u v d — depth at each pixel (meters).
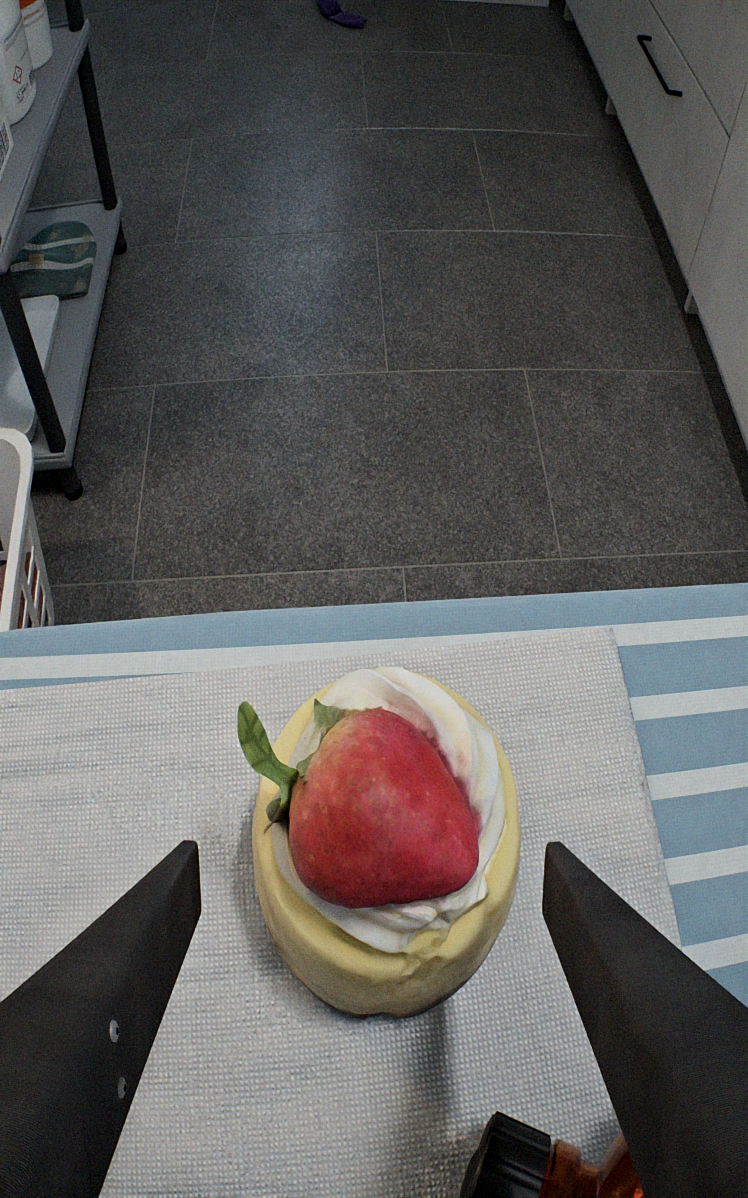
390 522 1.352
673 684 0.269
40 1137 0.079
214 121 1.916
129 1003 0.113
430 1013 0.217
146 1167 0.193
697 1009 0.105
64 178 1.798
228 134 1.888
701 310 1.529
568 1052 0.212
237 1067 0.207
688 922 0.231
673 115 1.568
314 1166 0.196
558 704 0.263
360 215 1.739
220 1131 0.199
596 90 2.083
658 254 1.737
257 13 2.226
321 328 1.561
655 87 1.644
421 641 0.273
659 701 0.266
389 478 1.394
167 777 0.245
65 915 0.223
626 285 1.675
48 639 0.266
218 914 0.227
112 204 1.566
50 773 0.243
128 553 1.302
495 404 1.487
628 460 1.441
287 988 0.219
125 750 0.249
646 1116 0.097
